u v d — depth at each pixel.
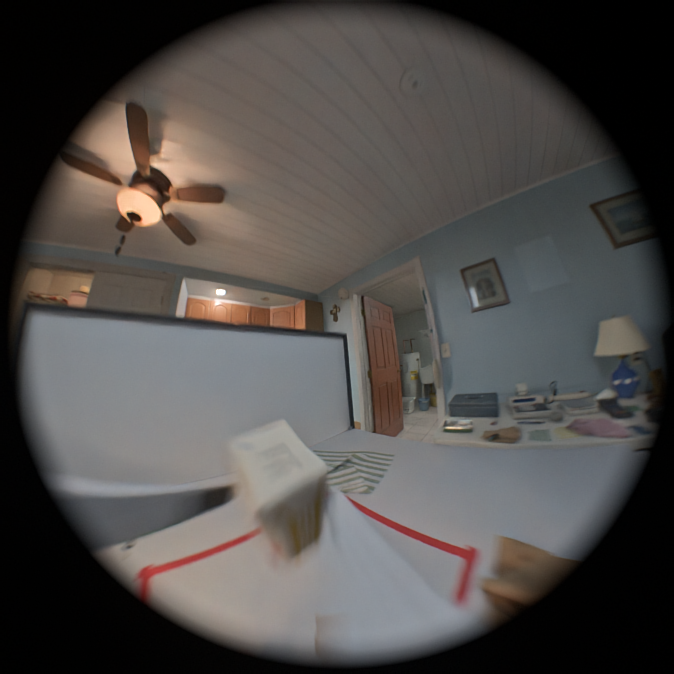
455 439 0.581
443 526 0.207
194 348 0.473
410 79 0.271
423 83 0.277
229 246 1.280
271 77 0.264
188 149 0.437
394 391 2.218
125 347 0.302
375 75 0.285
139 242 0.843
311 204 1.018
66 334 0.162
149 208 0.492
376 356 2.025
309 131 0.529
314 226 1.243
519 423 0.503
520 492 0.201
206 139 0.430
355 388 1.877
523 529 0.119
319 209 1.072
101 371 0.235
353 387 1.901
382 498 0.342
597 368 0.390
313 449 0.684
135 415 0.286
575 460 0.177
